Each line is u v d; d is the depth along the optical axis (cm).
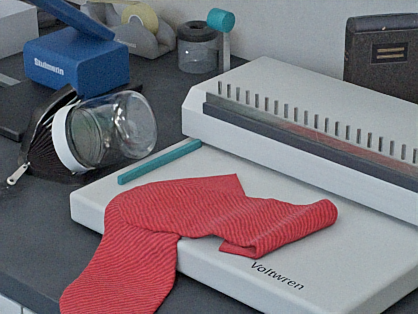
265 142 138.3
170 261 126.1
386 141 132.3
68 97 152.7
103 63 165.1
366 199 130.7
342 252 124.0
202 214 129.5
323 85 146.2
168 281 125.6
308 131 134.0
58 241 134.8
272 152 138.0
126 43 183.9
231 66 179.6
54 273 128.9
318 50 172.2
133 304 122.6
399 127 135.5
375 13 163.2
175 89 172.2
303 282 119.0
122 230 129.9
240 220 126.9
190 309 122.5
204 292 125.3
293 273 120.5
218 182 136.9
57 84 165.6
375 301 118.5
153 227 127.4
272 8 175.4
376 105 140.8
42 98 165.7
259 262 122.4
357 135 131.5
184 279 127.5
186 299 124.2
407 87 151.1
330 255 123.5
